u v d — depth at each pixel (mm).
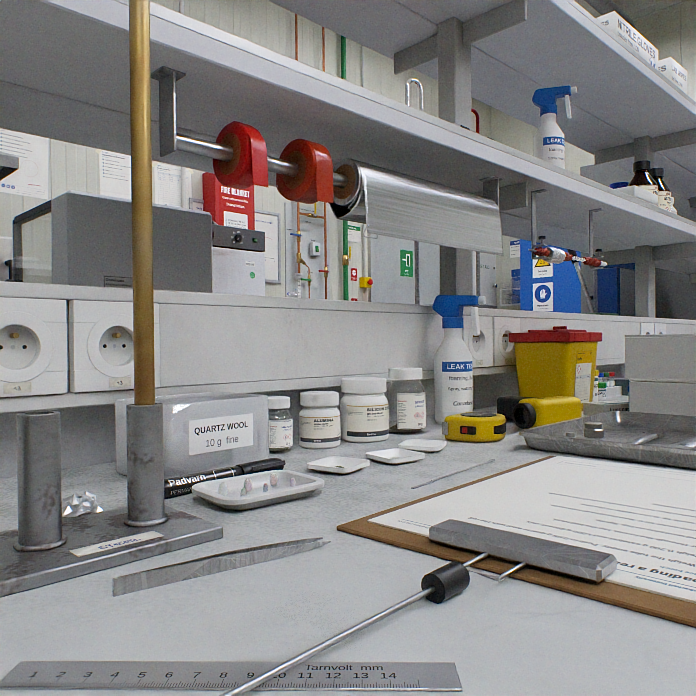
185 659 238
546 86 1362
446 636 254
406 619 270
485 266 4948
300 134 763
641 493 470
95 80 601
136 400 391
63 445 609
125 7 506
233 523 417
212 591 303
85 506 437
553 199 1129
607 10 4016
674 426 819
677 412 854
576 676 223
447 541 352
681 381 849
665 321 1641
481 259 4909
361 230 4166
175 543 362
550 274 4276
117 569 334
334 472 566
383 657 238
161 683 219
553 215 1275
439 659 236
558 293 4237
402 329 887
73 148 2835
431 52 1130
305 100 656
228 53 576
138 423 385
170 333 631
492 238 918
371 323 842
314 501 472
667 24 4275
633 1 4265
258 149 617
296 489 466
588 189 1113
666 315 2534
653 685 217
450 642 249
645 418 847
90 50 539
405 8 1035
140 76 388
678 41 4227
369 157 861
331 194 689
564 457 617
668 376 865
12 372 524
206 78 599
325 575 322
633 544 353
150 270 393
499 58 1225
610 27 1228
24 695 215
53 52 542
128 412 388
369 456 624
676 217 1444
